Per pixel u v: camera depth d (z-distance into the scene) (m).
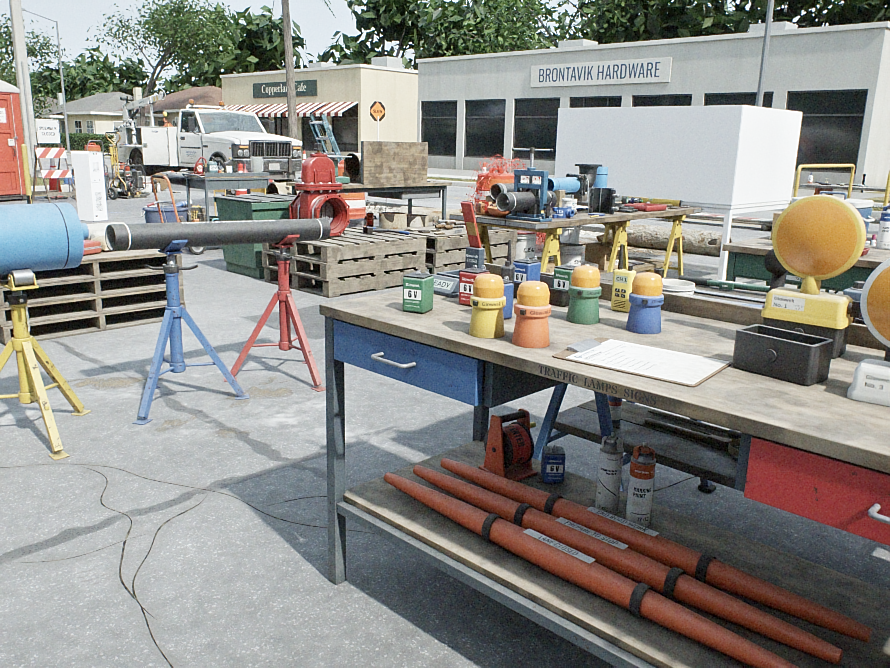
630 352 1.677
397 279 6.983
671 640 1.616
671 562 1.852
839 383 1.503
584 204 6.342
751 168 6.723
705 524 2.119
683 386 1.460
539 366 1.600
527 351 1.680
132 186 16.078
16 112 14.579
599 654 1.630
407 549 2.034
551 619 1.712
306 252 6.742
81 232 3.224
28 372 3.280
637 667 1.565
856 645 1.615
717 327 1.950
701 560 1.804
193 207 11.298
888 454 1.156
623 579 1.712
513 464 2.371
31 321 4.856
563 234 7.166
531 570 1.869
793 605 1.669
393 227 7.777
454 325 1.903
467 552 1.944
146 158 20.199
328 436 2.199
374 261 6.743
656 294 1.846
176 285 3.693
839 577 1.871
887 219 3.899
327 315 2.093
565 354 1.650
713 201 6.695
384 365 1.965
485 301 1.765
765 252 3.859
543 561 1.837
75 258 3.252
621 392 1.469
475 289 1.781
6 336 4.762
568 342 1.766
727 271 4.038
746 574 1.751
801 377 1.480
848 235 1.634
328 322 2.111
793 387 1.471
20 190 14.831
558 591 1.784
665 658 1.559
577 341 1.777
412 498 2.231
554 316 2.030
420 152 8.369
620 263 2.092
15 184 14.733
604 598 1.760
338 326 2.076
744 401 1.382
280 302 4.172
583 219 5.422
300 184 6.760
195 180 10.035
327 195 6.737
